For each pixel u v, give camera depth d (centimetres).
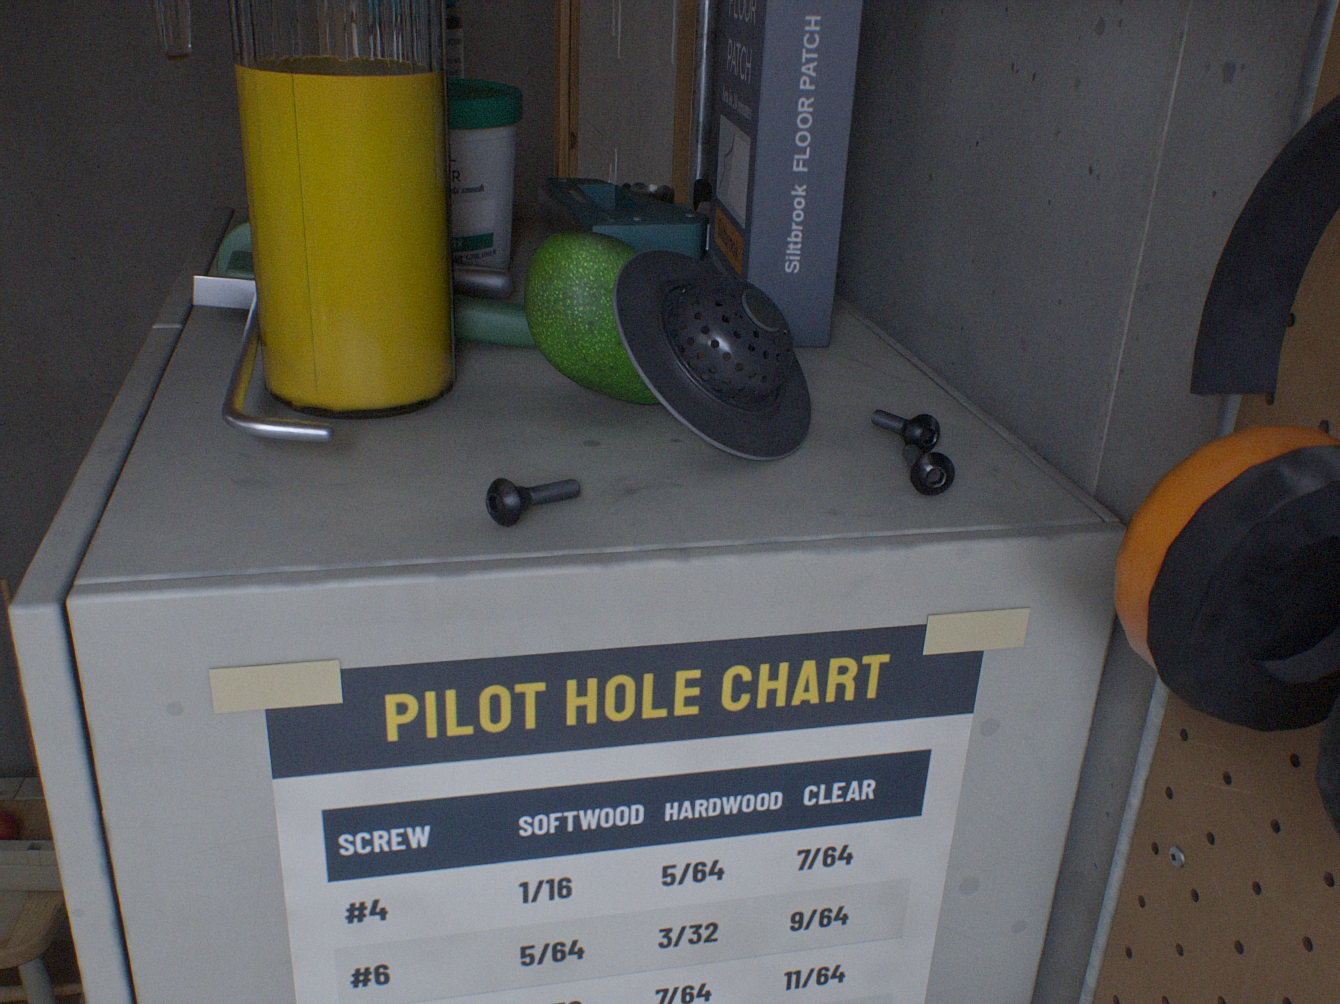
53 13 183.6
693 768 50.5
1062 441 56.9
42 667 43.0
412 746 47.2
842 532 49.3
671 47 129.9
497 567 45.3
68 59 186.4
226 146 196.1
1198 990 44.8
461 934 51.5
